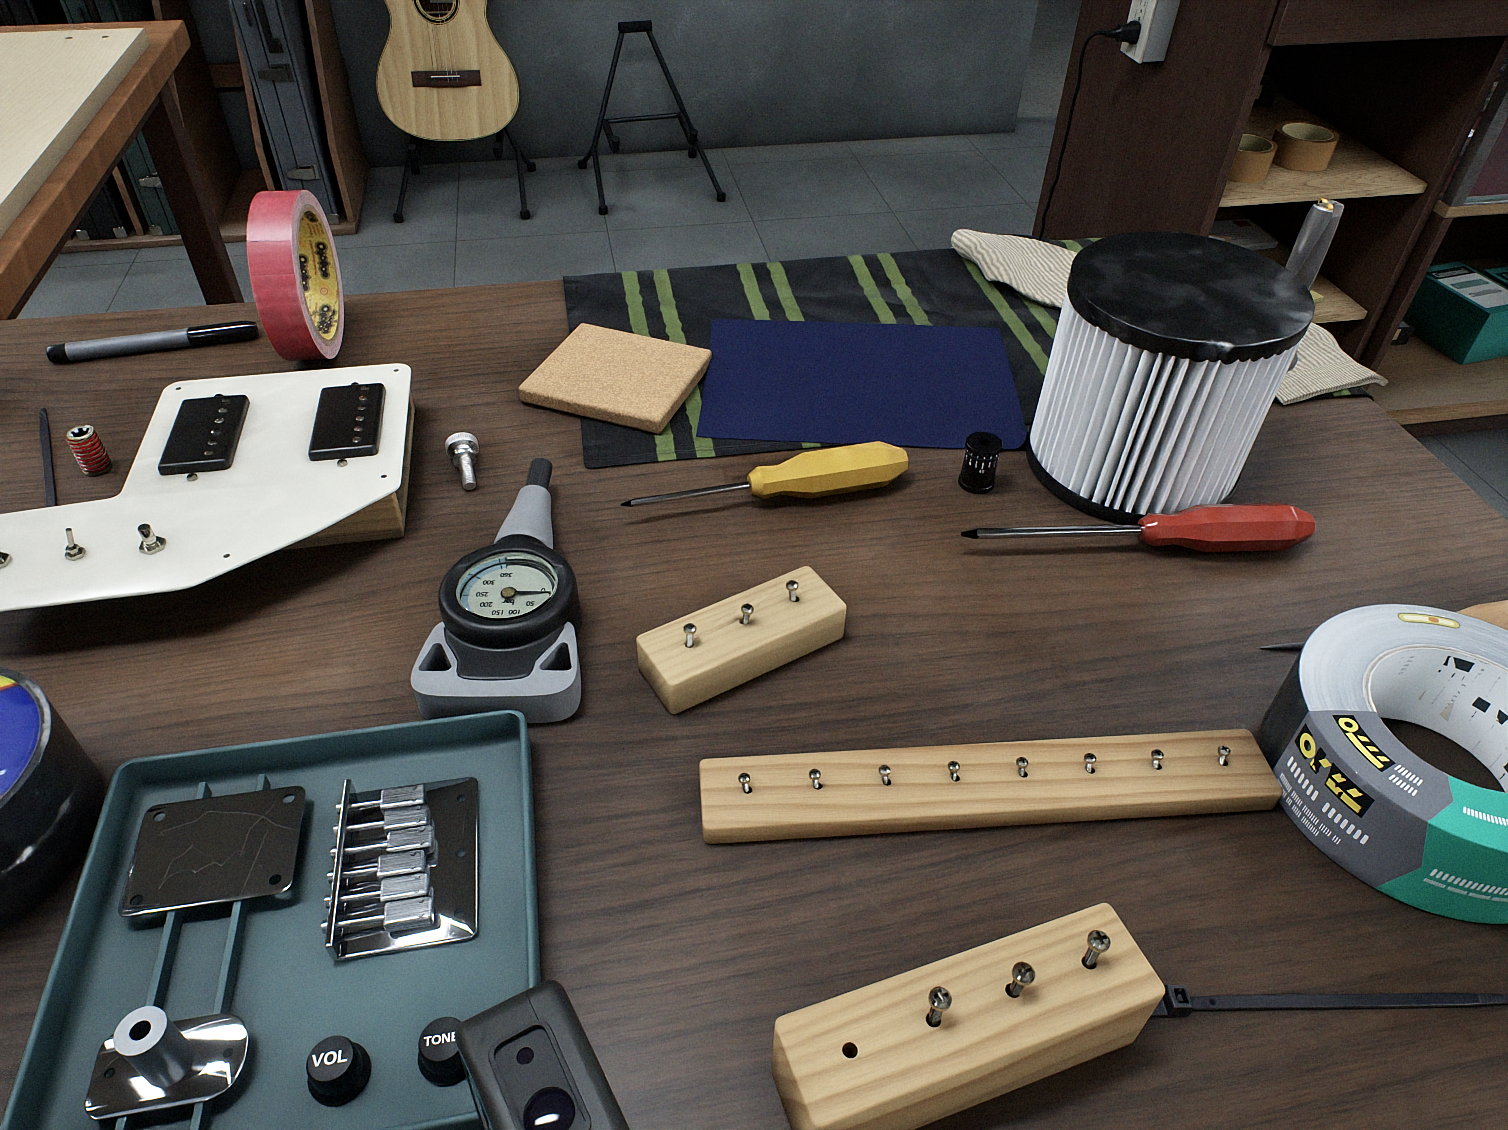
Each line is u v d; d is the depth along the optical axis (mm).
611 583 547
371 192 2939
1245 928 408
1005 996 346
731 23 2980
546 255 2668
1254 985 391
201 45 2752
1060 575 557
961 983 349
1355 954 400
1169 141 1723
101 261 2608
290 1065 360
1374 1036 377
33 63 1093
